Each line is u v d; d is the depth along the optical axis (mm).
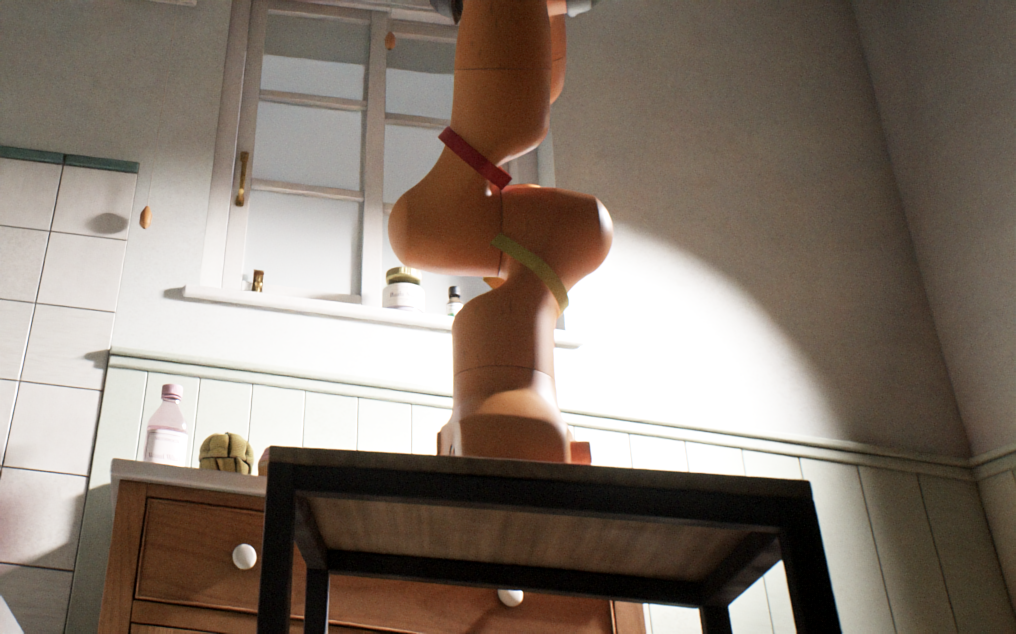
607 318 2063
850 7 2476
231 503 1484
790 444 1941
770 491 931
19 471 1850
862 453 1942
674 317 2072
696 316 2076
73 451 1871
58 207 2107
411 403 1942
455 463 989
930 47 2206
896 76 2296
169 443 1763
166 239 2096
